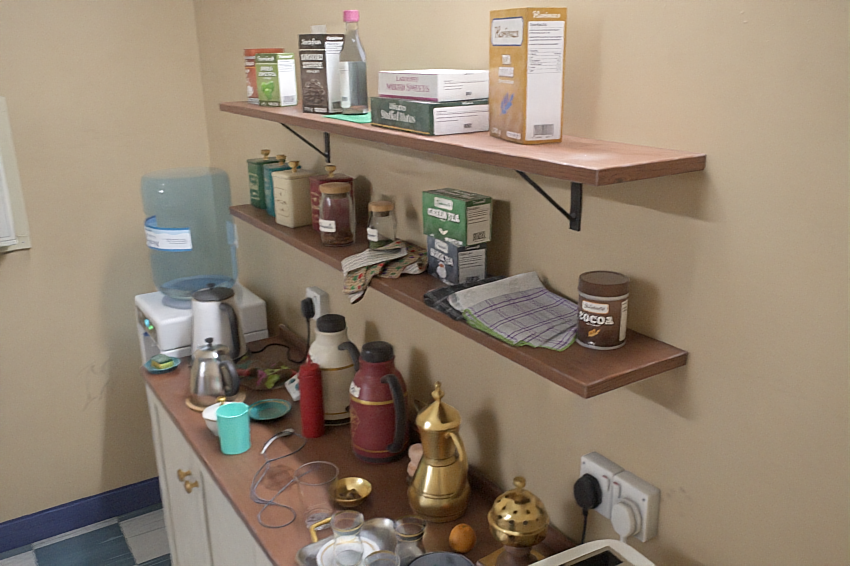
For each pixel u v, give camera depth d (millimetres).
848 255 870
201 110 2796
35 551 2797
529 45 1074
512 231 1385
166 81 2706
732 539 1084
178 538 2318
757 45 918
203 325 2155
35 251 2614
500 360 1489
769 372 985
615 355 1078
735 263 999
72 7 2492
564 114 1218
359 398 1662
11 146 2485
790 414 970
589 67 1155
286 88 1840
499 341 1136
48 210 2604
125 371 2884
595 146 1087
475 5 1359
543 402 1397
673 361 1075
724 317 1028
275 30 2125
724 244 1008
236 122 2531
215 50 2580
